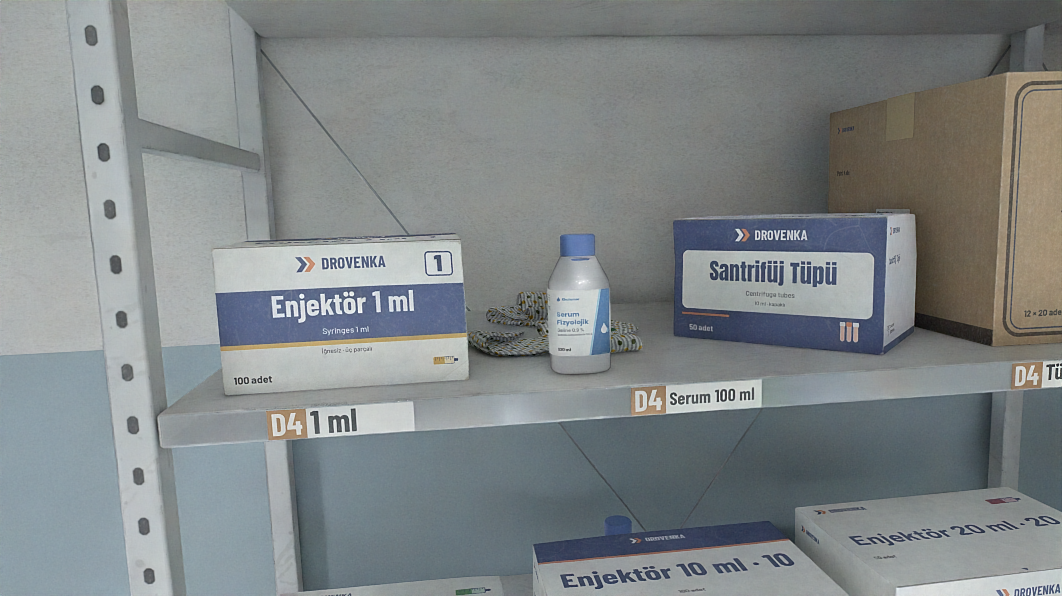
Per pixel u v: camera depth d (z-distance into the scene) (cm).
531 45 98.1
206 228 95.9
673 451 107.9
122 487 53.1
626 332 78.3
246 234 92.5
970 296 68.8
